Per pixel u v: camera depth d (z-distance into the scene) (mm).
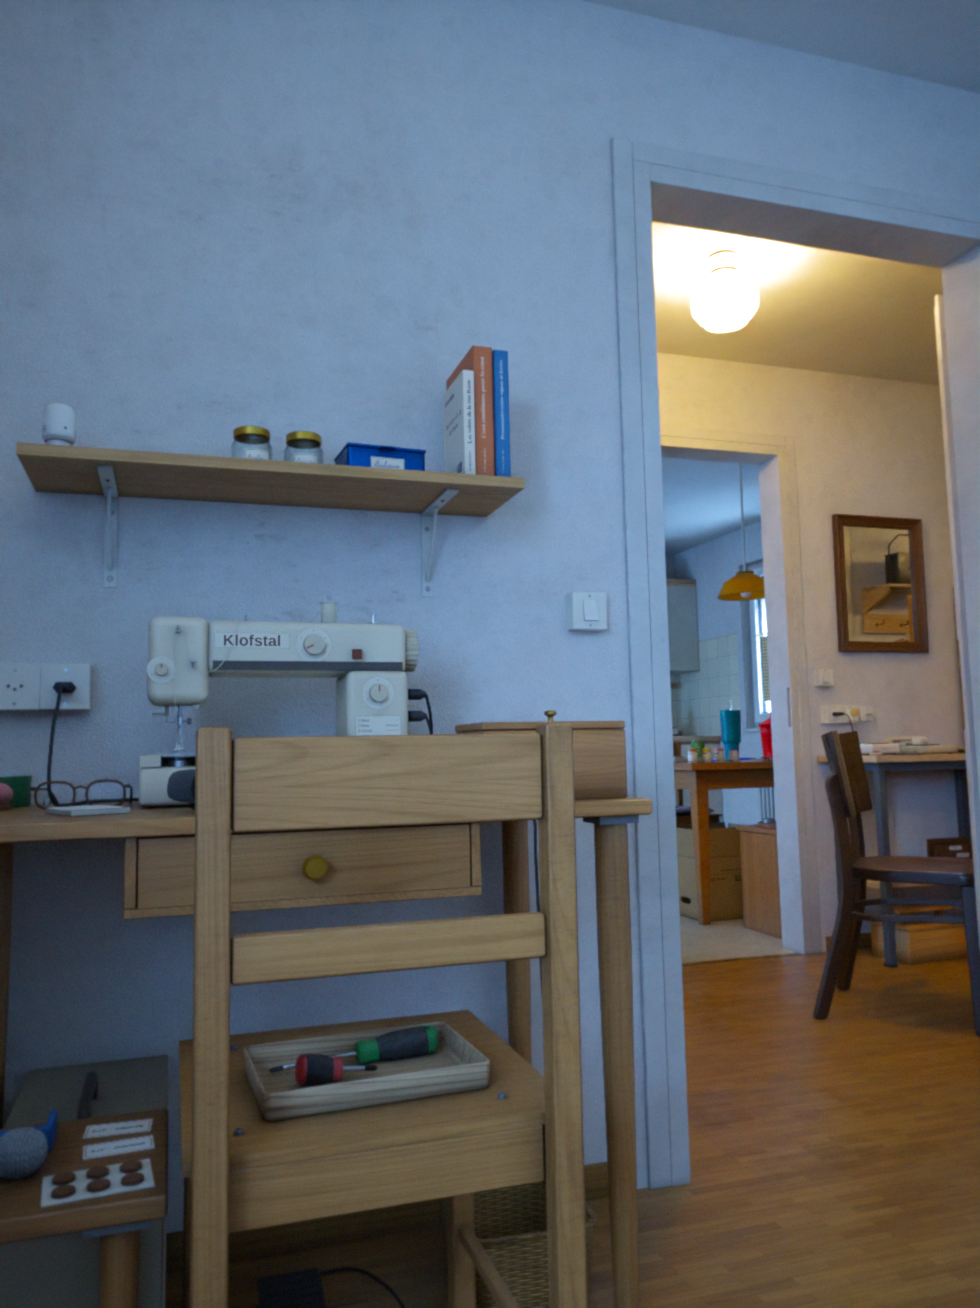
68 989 1570
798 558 4005
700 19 2124
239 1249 1600
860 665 4058
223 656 1445
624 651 1936
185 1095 1065
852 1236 1639
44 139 1696
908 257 2403
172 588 1684
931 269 3272
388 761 957
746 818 7031
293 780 927
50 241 1681
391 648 1525
